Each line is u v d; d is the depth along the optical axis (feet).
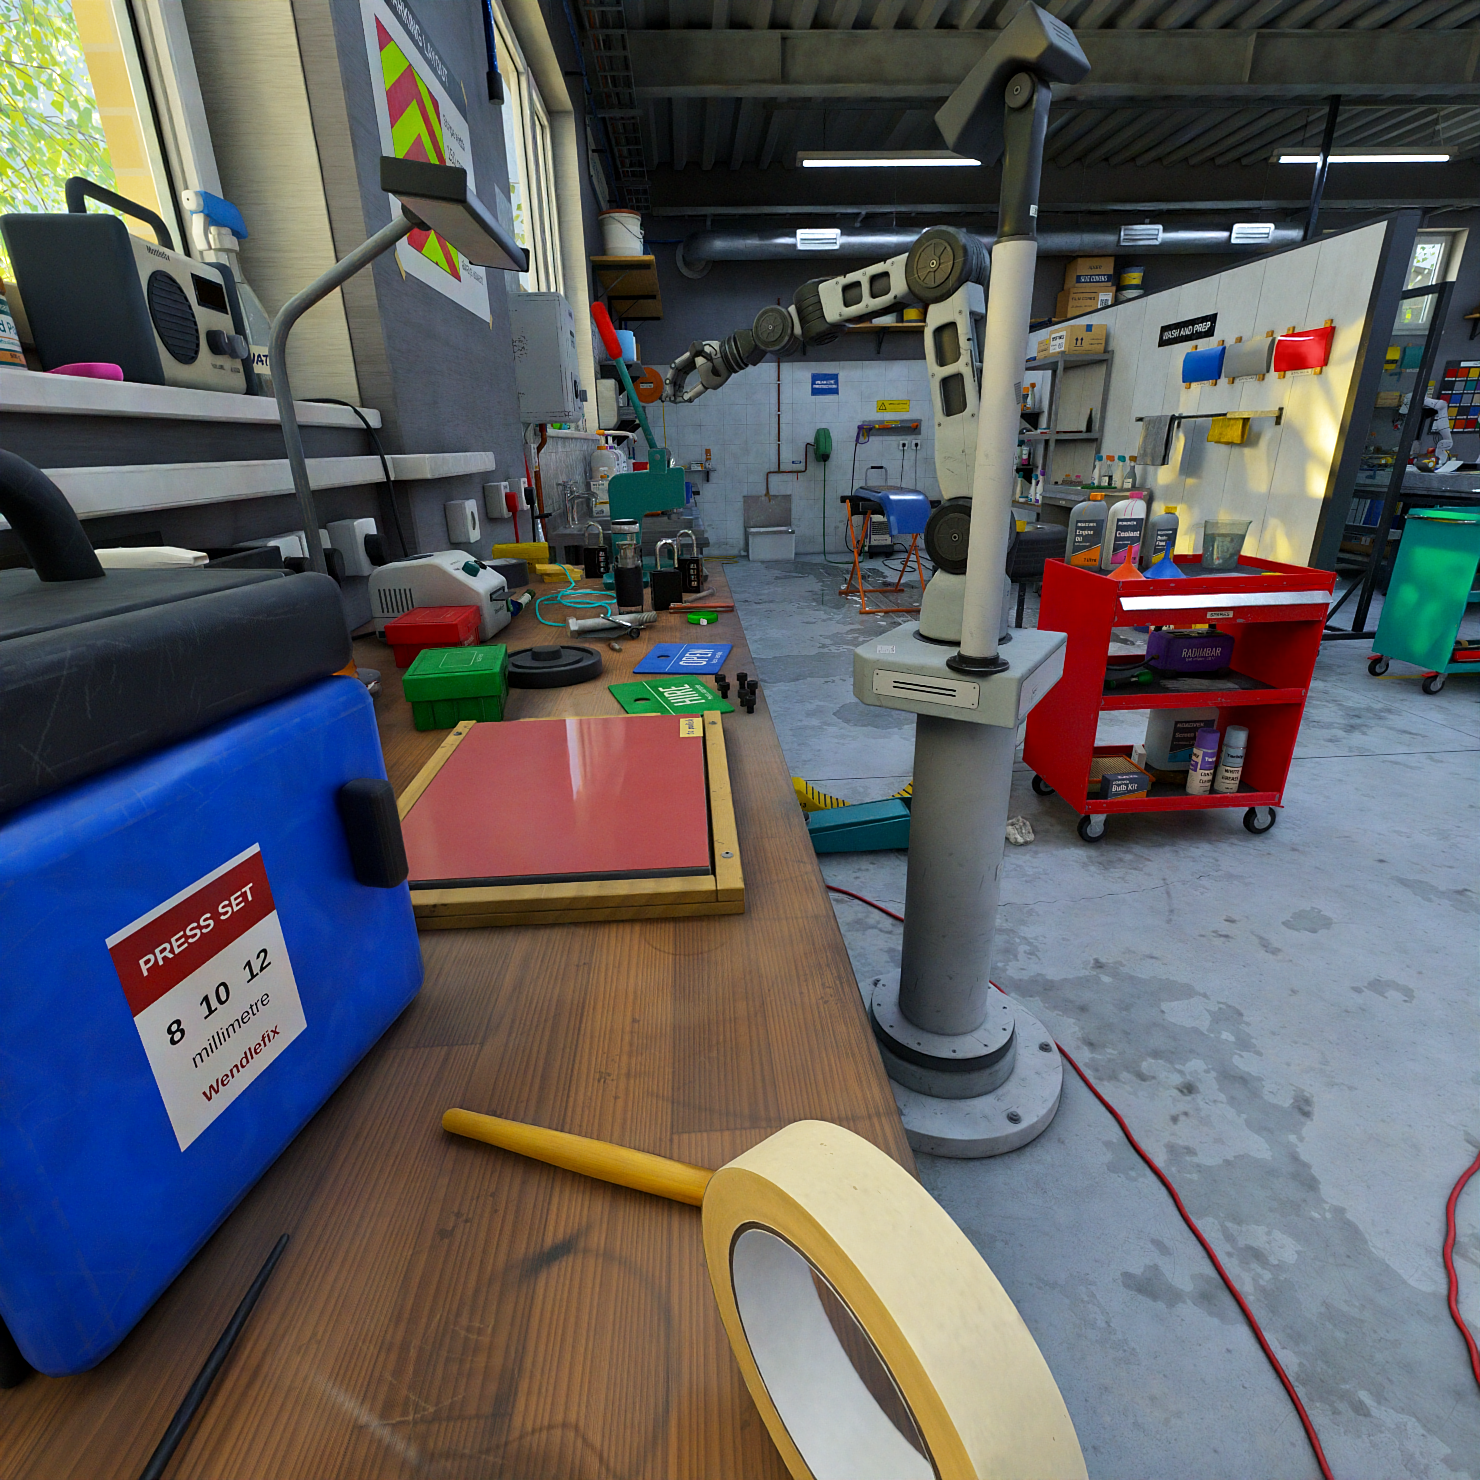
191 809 0.864
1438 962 6.261
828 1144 0.652
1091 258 25.707
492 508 6.388
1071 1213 4.319
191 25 3.828
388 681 3.255
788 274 26.367
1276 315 13.992
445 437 5.375
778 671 14.617
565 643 3.809
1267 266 14.156
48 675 0.729
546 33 12.144
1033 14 2.786
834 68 17.222
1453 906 6.983
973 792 4.377
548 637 3.938
